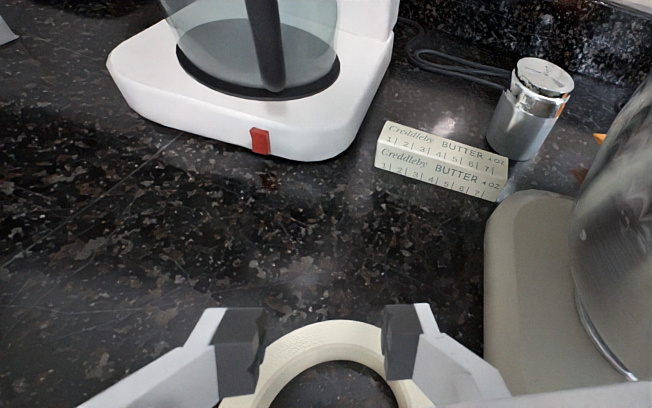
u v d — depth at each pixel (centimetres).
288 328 20.8
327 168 29.6
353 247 25.4
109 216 22.3
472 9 49.8
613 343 15.7
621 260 13.8
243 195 25.8
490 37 52.5
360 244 25.7
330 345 18.5
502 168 30.4
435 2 49.4
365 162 31.2
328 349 18.5
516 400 7.0
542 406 6.9
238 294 21.3
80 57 30.2
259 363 9.8
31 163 23.3
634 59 53.4
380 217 27.8
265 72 21.5
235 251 22.9
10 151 23.5
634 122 13.9
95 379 17.2
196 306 20.3
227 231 23.7
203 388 8.1
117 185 23.8
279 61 21.2
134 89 24.8
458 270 26.5
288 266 23.2
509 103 33.0
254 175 27.2
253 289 21.7
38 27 31.1
